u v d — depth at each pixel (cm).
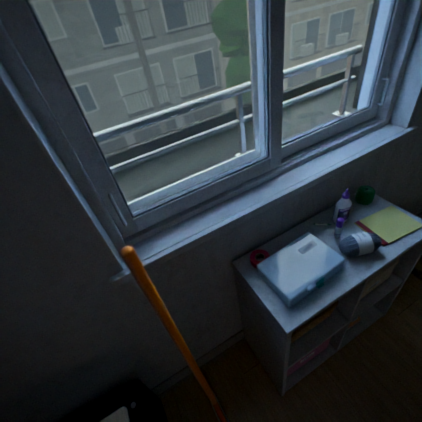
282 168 106.5
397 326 147.1
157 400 127.6
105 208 78.8
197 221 93.0
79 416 105.8
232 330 143.9
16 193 55.0
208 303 116.4
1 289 64.9
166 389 140.1
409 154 135.3
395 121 122.9
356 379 131.3
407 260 120.1
